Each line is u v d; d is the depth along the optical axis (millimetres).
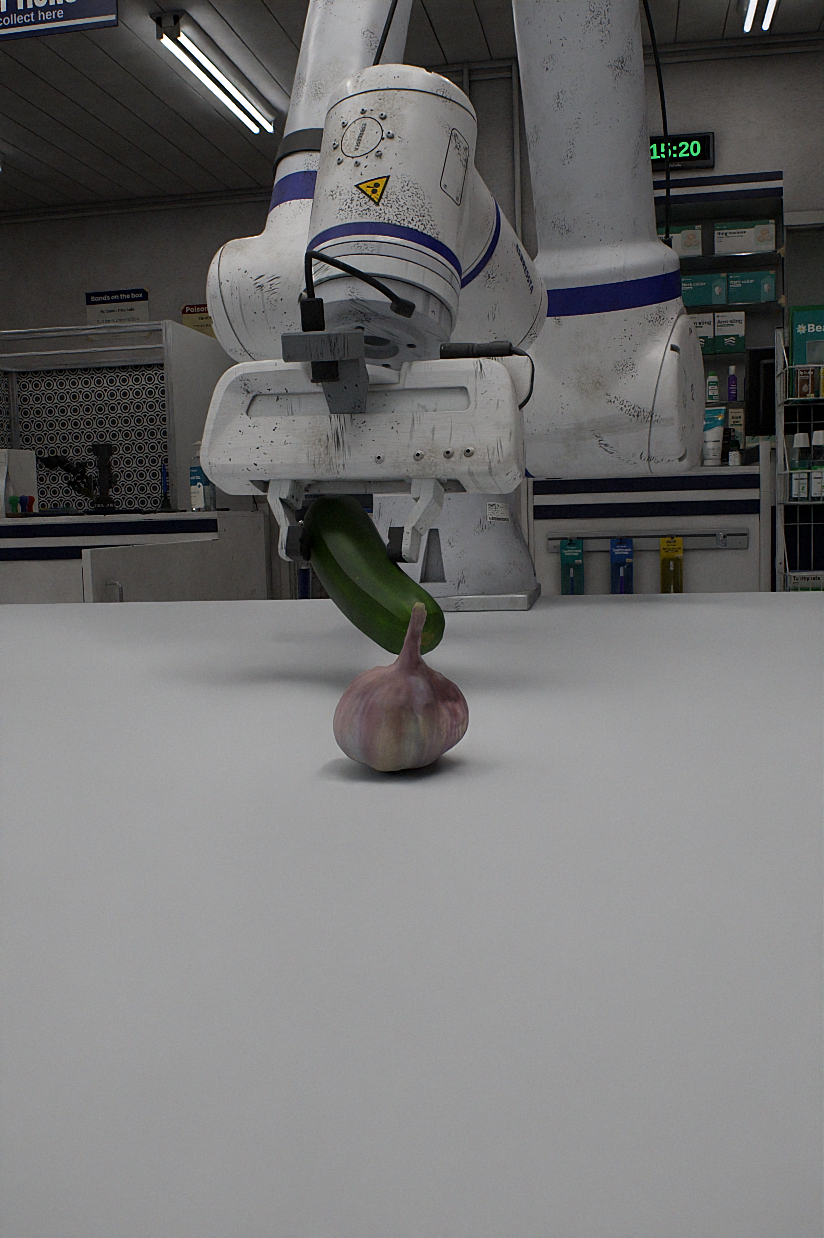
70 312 7358
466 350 697
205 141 6127
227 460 713
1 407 6608
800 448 3172
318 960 275
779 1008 240
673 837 367
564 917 299
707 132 4986
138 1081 217
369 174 696
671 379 1101
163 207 7166
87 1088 214
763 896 309
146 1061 225
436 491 681
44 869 352
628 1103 204
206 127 5904
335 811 412
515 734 543
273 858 358
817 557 3135
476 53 5041
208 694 693
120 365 6559
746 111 4974
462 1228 169
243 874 342
